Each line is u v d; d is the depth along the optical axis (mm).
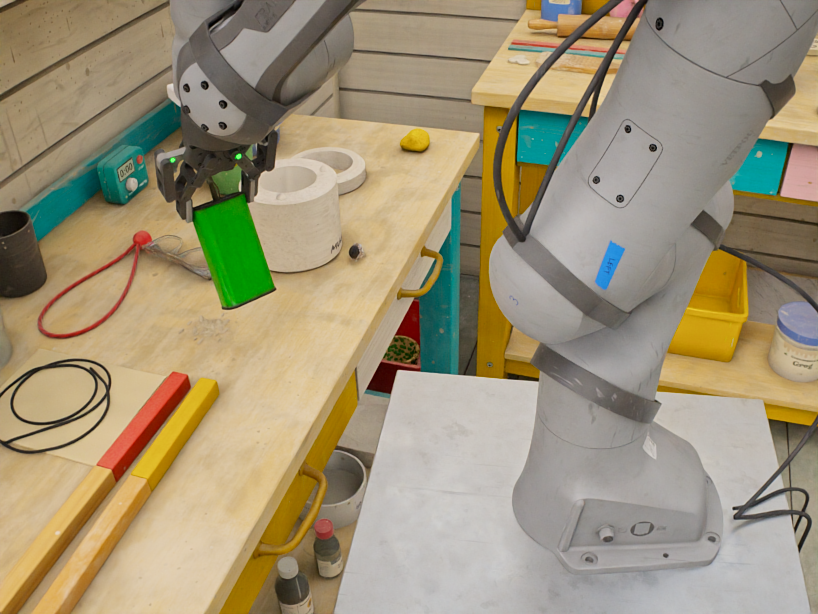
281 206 1094
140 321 1079
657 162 547
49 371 996
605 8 451
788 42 473
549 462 786
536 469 811
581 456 756
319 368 995
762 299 2187
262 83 630
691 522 792
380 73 2334
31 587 733
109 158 1316
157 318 1084
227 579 761
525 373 2070
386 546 834
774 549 812
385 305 1120
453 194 1535
